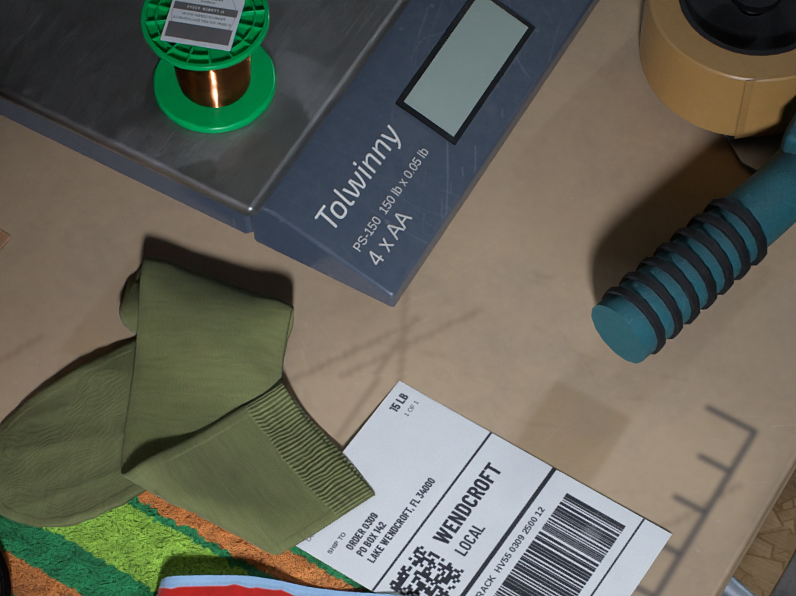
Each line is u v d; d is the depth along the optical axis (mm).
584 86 1112
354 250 1026
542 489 1005
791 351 1042
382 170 1042
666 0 1067
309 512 990
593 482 1008
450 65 1068
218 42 985
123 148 1023
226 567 982
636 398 1029
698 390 1031
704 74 1054
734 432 1021
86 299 1050
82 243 1065
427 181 1048
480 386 1031
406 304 1051
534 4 1095
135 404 1015
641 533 995
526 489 1004
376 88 1054
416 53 1066
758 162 1087
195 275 1040
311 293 1053
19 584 977
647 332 1000
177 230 1069
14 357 1035
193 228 1070
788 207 1034
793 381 1034
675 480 1009
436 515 995
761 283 1059
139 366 1023
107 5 1059
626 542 992
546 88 1111
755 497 1006
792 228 1074
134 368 1024
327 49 1048
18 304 1049
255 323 1022
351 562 981
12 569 980
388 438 1015
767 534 1727
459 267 1061
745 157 1088
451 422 1021
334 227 1026
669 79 1078
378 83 1055
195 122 1023
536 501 1001
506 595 976
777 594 1922
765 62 1051
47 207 1074
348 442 1016
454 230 1071
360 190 1035
